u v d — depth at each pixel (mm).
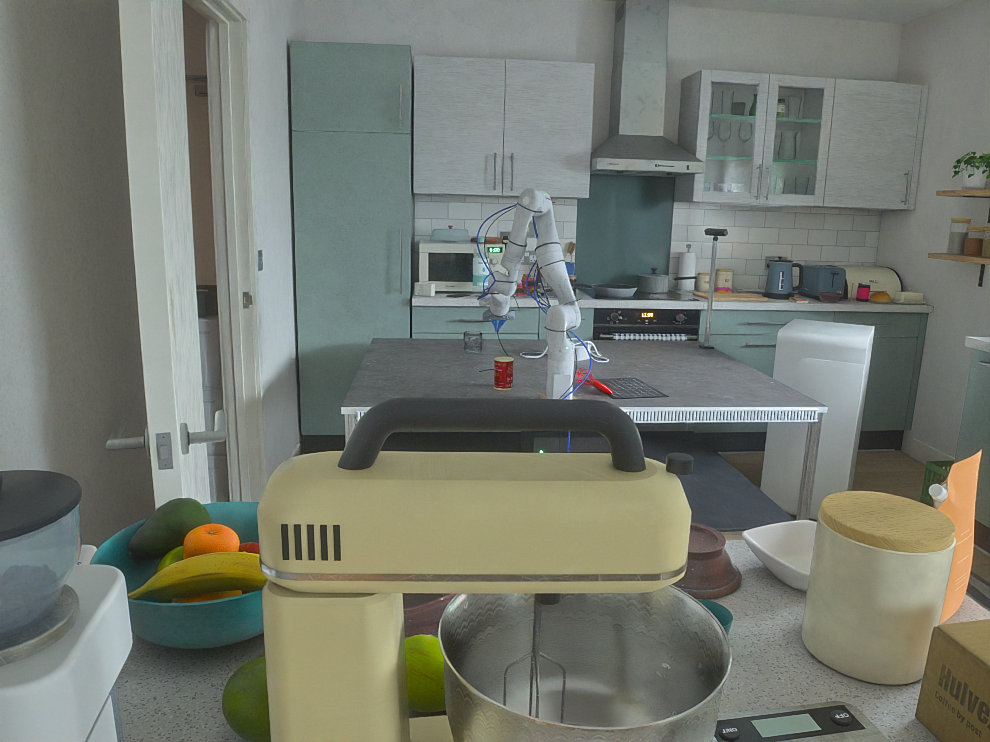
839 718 636
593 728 414
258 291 2895
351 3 3978
